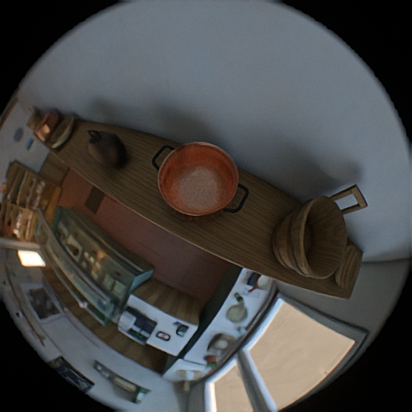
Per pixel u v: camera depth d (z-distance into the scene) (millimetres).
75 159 444
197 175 404
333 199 230
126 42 105
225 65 144
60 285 1664
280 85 135
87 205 2539
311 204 234
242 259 358
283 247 294
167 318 1300
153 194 400
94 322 1538
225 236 373
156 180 410
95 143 293
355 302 300
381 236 176
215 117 276
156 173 415
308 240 351
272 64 107
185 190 398
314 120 152
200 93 225
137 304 1333
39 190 1811
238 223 380
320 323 486
